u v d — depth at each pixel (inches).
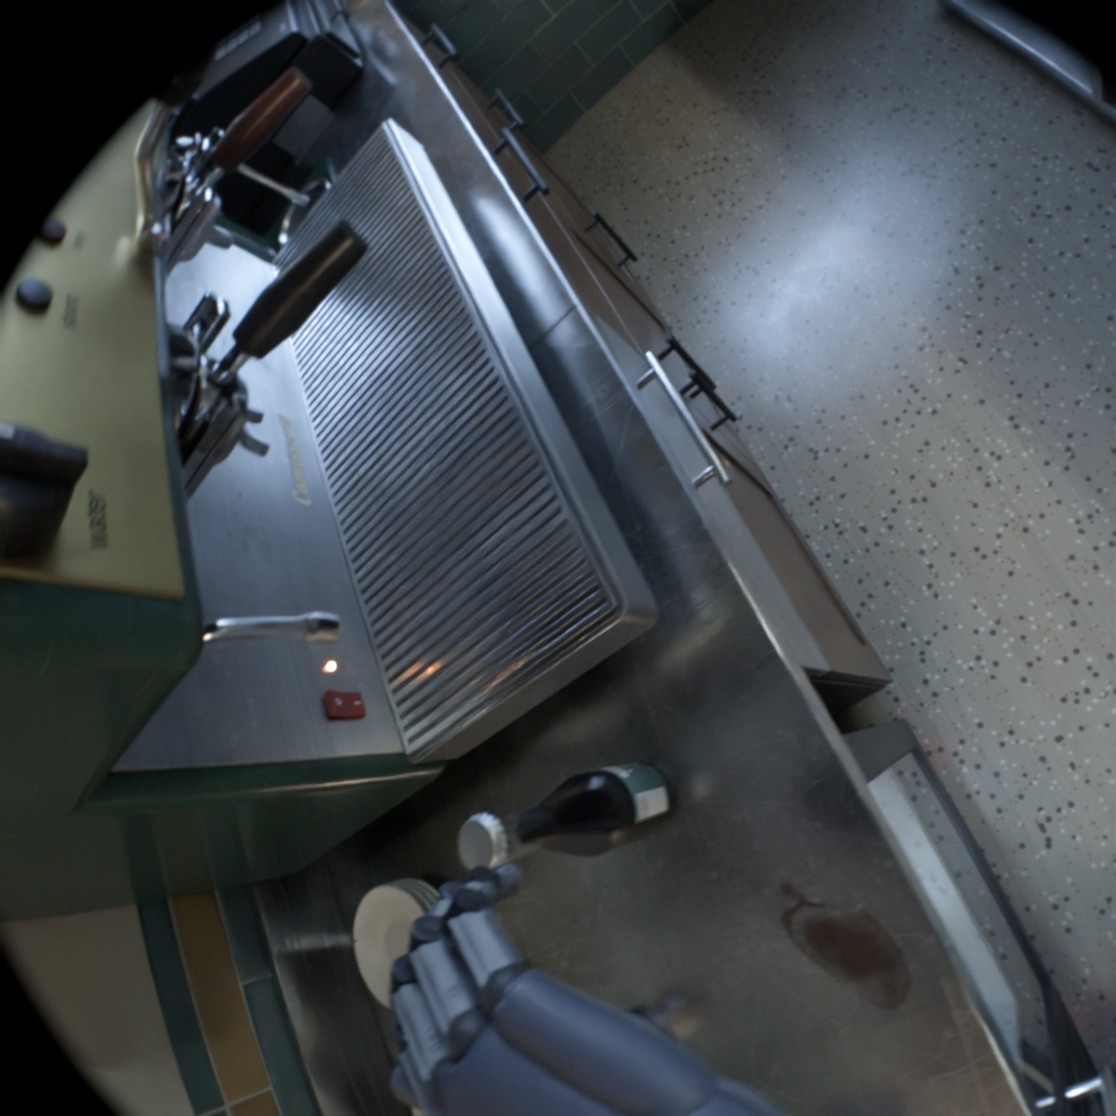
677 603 19.46
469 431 19.24
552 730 21.32
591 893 19.90
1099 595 42.48
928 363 50.01
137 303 11.10
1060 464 44.51
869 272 53.15
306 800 16.77
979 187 48.87
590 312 23.52
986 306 48.03
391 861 24.60
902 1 53.25
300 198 23.97
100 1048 16.31
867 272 53.24
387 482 20.94
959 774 45.98
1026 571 45.10
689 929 18.15
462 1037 6.60
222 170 16.23
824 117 56.60
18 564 7.09
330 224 25.26
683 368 50.38
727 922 17.61
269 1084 20.20
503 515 18.13
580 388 22.27
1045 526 44.70
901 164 52.43
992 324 47.70
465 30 58.22
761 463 56.47
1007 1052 14.39
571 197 61.29
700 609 19.05
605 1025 6.22
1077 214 44.79
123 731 9.66
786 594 28.74
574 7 60.27
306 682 17.58
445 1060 6.98
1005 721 44.81
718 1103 5.73
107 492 8.75
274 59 31.03
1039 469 45.22
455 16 56.50
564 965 20.12
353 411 22.43
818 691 30.69
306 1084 21.00
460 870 22.73
